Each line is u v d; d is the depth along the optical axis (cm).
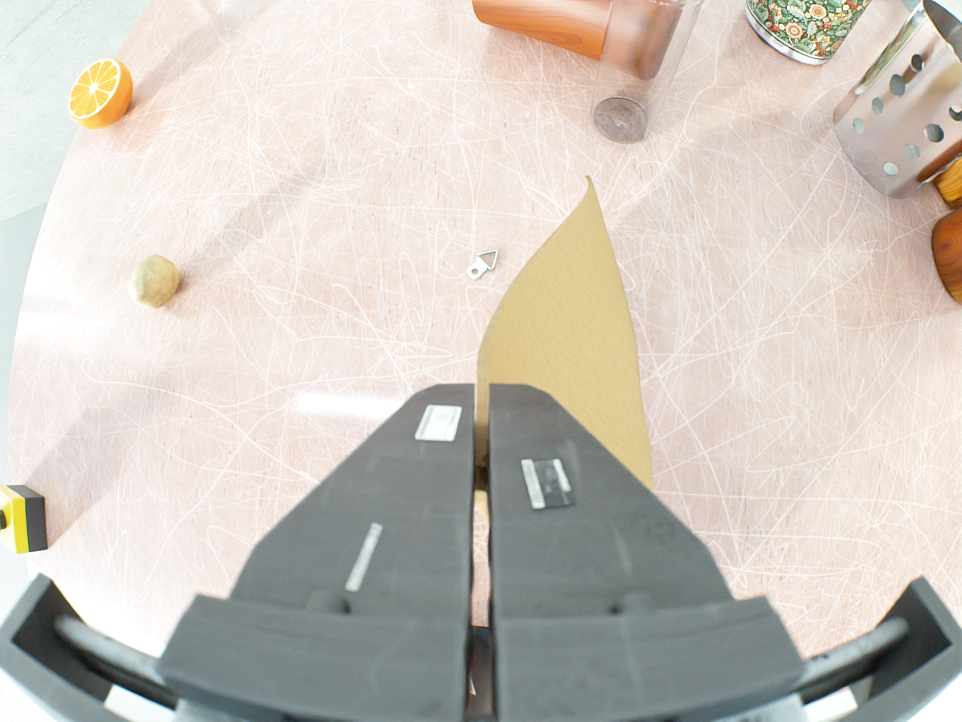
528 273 19.2
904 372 27.8
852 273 29.7
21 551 27.3
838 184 31.0
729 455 28.5
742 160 32.1
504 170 33.4
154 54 42.0
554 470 7.7
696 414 29.2
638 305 30.8
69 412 33.8
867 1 21.6
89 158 39.8
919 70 22.9
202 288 34.2
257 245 34.3
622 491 7.1
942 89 16.7
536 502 6.9
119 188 37.8
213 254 34.6
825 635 25.0
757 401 28.9
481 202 33.1
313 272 33.3
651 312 30.6
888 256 29.5
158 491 31.5
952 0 29.7
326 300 32.8
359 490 7.1
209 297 33.9
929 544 24.8
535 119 34.0
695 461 28.7
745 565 27.0
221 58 39.5
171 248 35.3
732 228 31.2
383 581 5.4
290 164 35.4
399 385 31.3
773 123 32.5
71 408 33.9
